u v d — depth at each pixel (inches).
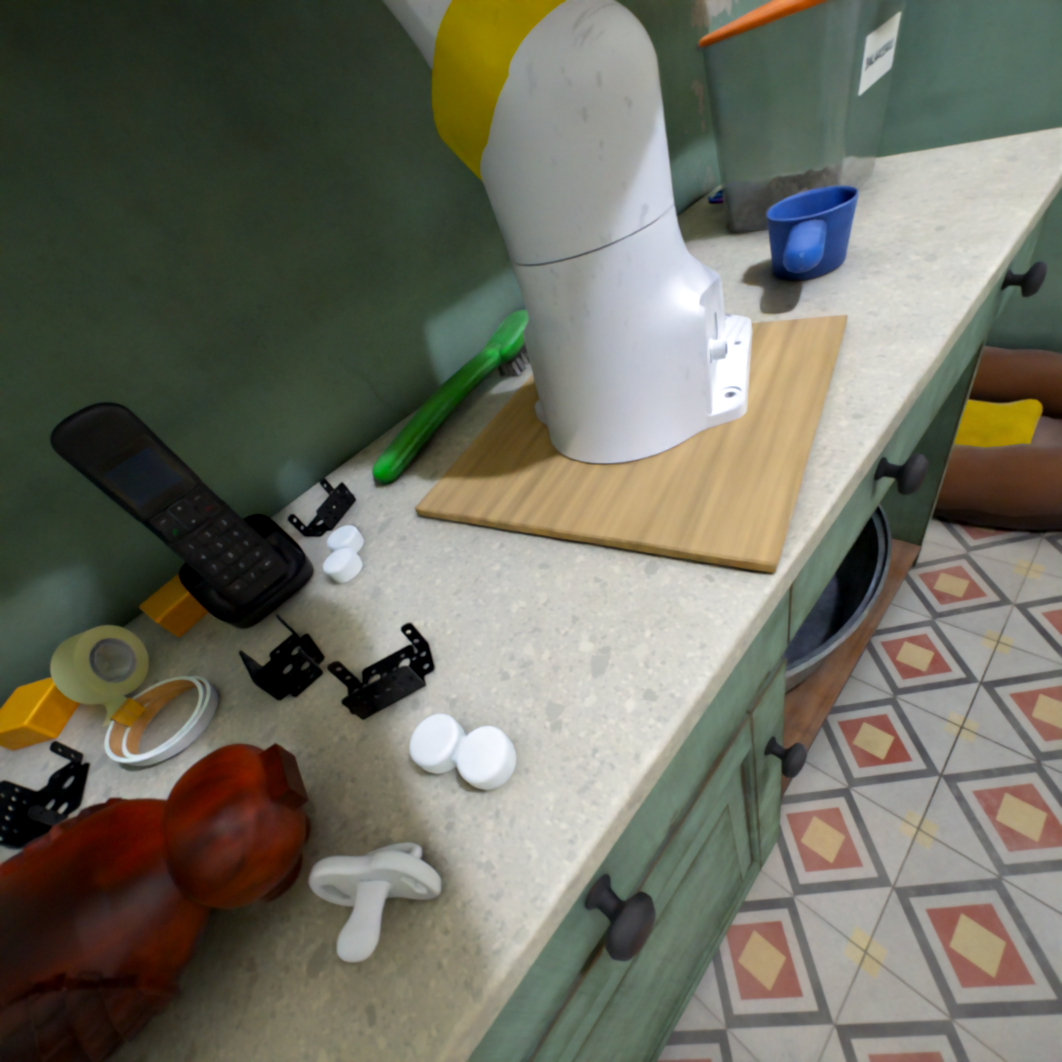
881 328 15.78
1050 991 24.33
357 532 16.26
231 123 15.53
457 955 7.71
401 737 10.80
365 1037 7.37
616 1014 15.97
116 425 12.33
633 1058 20.70
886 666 37.16
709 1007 27.63
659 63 26.45
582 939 11.10
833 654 36.26
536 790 9.09
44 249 13.72
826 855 30.61
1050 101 37.46
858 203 23.37
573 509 13.74
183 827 7.72
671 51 26.75
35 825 12.26
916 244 18.87
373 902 7.76
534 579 12.87
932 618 38.54
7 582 15.40
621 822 8.74
